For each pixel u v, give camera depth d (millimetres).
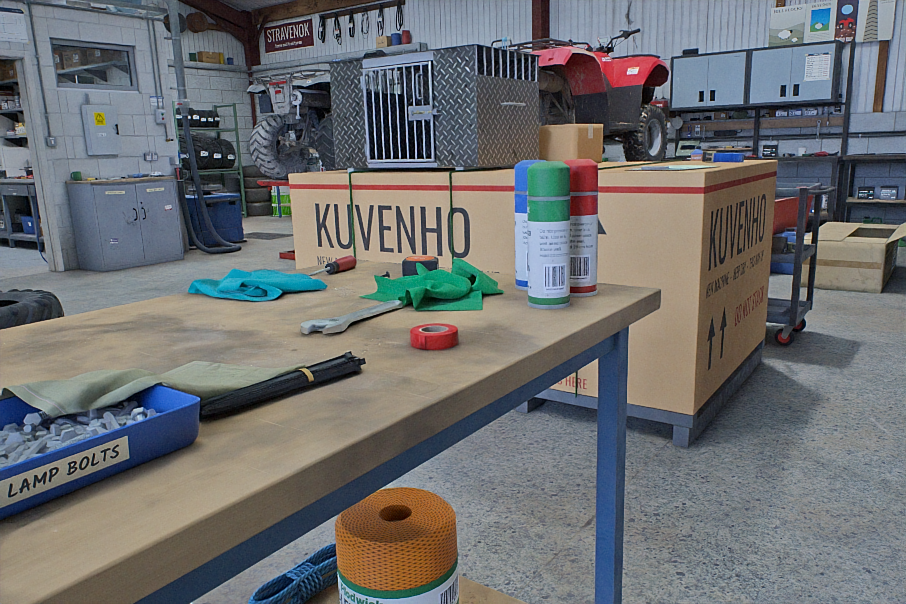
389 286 1204
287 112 6780
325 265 1544
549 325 975
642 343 2636
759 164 3050
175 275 6723
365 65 3236
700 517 2133
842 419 2835
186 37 12081
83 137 7205
